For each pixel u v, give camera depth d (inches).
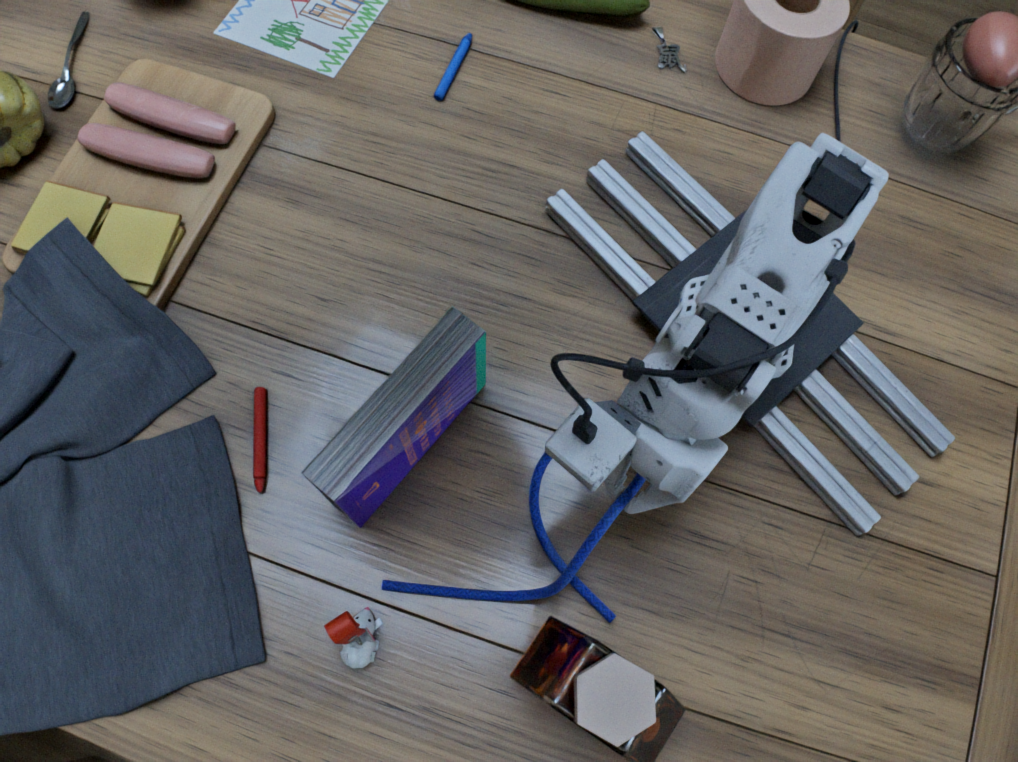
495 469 25.81
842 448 26.36
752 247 17.22
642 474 19.15
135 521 24.70
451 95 30.71
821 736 23.27
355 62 31.16
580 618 24.31
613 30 32.08
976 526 25.57
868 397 27.01
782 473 26.02
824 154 18.54
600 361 17.27
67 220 26.69
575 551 25.00
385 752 22.85
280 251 28.23
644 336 27.52
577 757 22.95
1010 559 25.22
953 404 27.01
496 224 28.83
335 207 28.89
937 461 26.30
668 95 31.03
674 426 17.97
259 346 27.00
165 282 27.02
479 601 24.40
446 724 23.17
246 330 27.18
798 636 24.27
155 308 26.32
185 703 23.10
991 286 28.65
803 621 24.43
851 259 28.81
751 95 30.71
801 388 26.66
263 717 23.05
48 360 25.51
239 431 25.98
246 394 26.41
